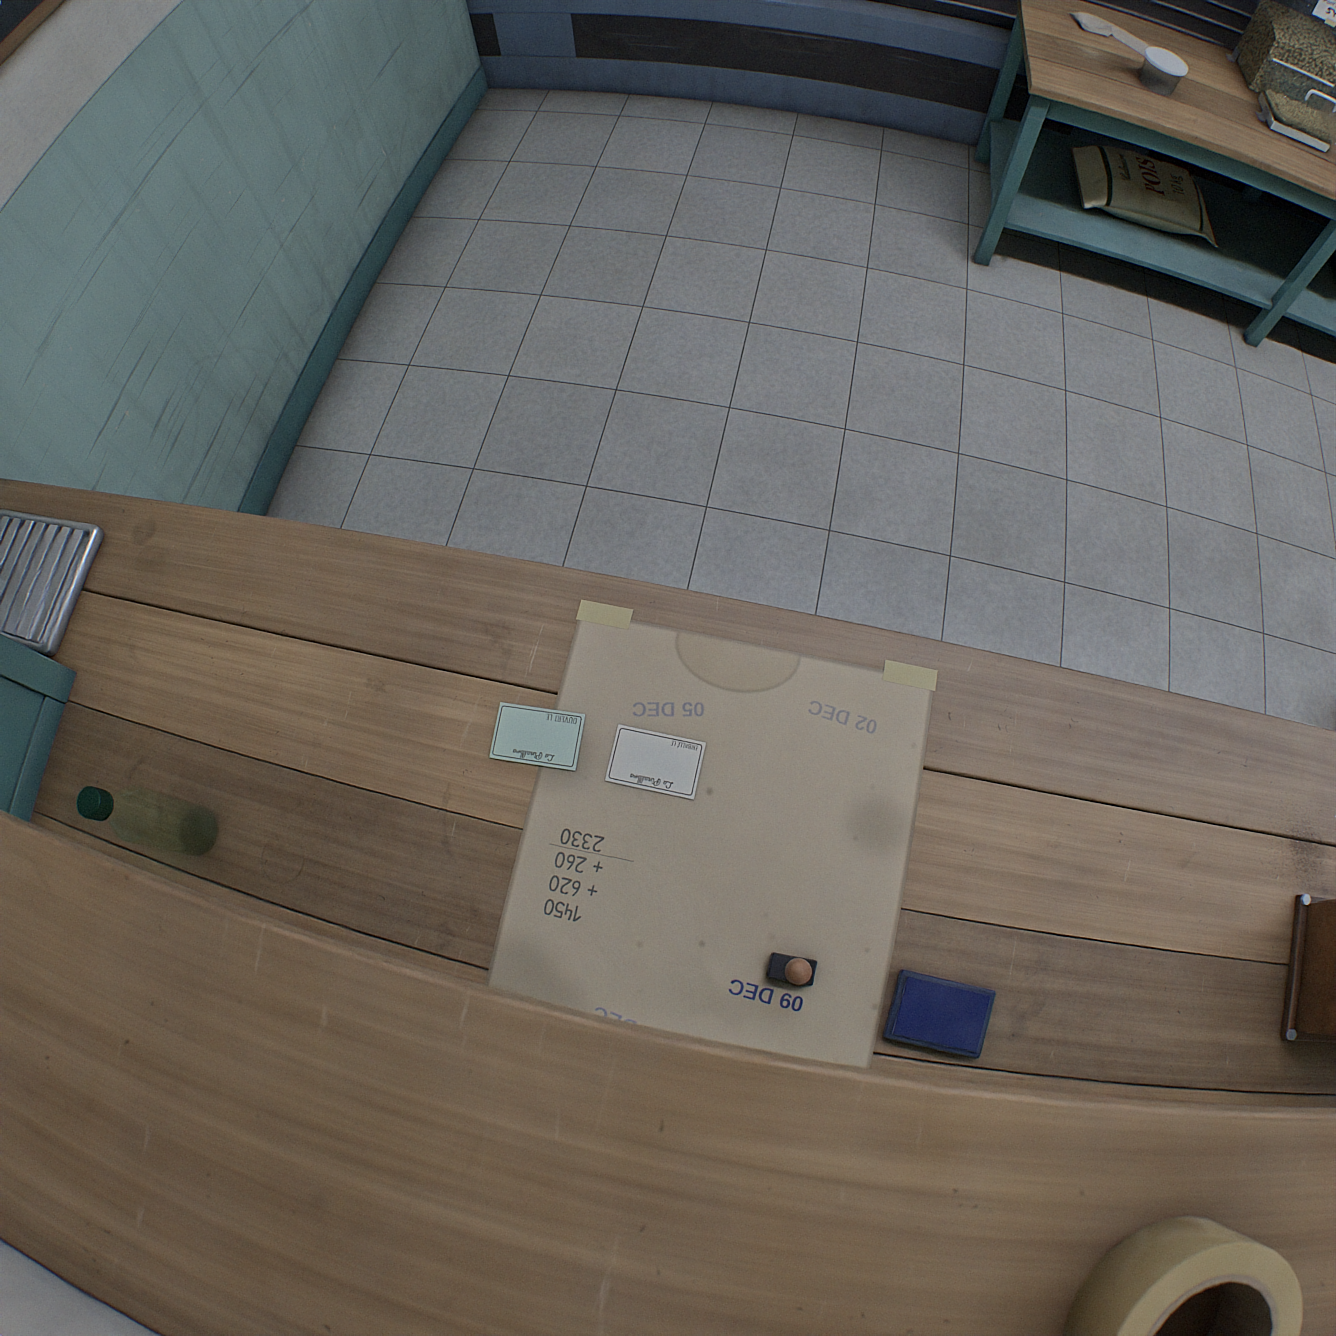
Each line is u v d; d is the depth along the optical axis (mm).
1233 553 1888
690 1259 256
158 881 304
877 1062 761
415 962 804
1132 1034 753
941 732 861
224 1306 247
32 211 1017
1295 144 1531
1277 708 1758
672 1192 264
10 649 789
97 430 1342
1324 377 2069
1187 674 1794
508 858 835
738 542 1925
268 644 915
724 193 2293
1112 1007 764
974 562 1894
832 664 886
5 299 1028
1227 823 816
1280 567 1873
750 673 886
